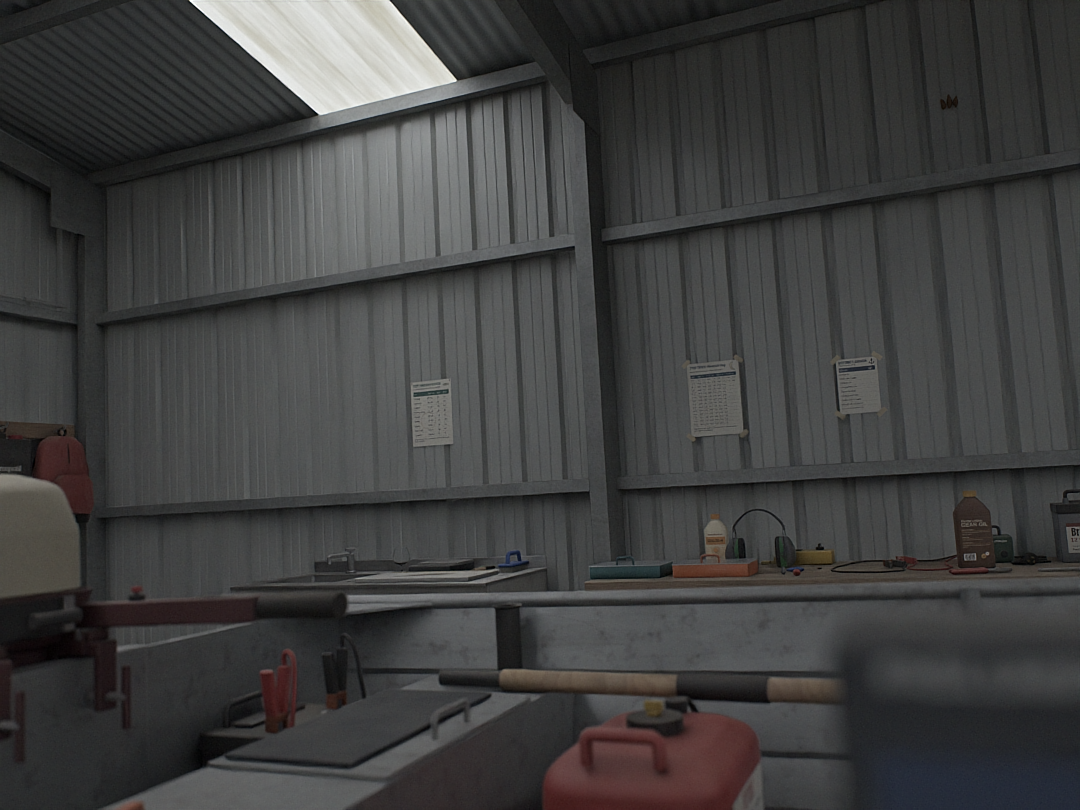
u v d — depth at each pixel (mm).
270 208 4701
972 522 2909
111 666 1369
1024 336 3319
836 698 257
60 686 1336
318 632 1906
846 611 1636
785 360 3660
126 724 1339
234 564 4613
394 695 1613
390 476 4302
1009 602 1546
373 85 4308
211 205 4854
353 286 4455
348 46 4060
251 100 4454
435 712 1353
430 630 1899
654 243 3885
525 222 4122
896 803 246
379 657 1916
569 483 3878
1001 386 3339
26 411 4758
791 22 3710
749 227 3731
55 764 1318
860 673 252
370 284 4440
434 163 4344
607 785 1185
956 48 3475
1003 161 3323
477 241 4239
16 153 4661
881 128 3560
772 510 3616
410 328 4345
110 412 5010
